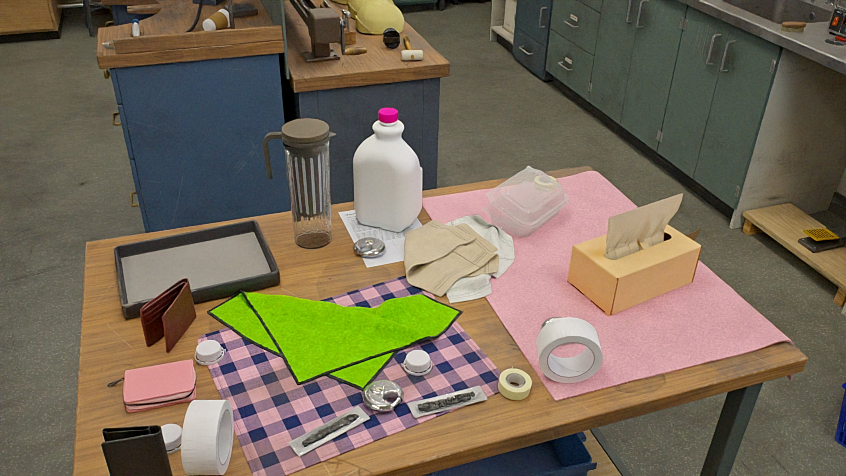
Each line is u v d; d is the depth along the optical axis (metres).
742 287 2.990
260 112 2.661
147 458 1.053
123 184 3.578
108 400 1.222
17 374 2.476
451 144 4.038
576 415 1.219
